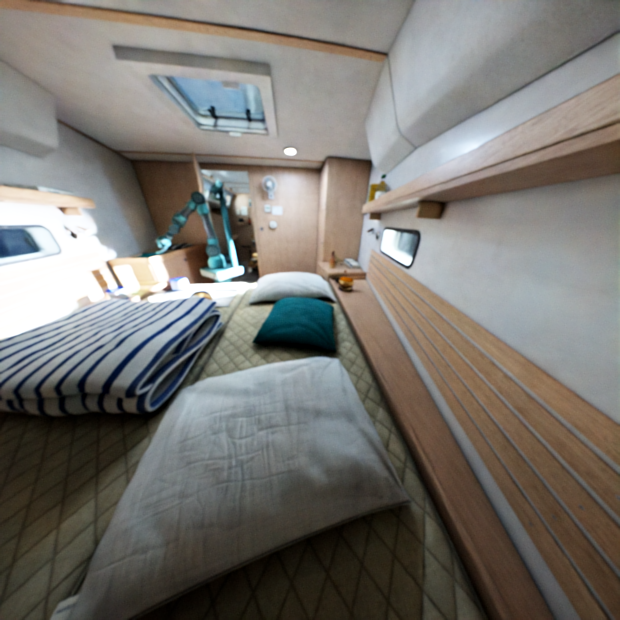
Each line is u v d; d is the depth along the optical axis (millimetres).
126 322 549
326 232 1958
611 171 194
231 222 4635
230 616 215
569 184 248
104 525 283
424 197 459
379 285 1181
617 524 181
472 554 251
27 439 385
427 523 293
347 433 334
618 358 194
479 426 359
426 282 624
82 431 406
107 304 683
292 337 688
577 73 243
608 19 197
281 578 242
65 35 541
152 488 251
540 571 241
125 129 1142
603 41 217
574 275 238
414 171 769
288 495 257
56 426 414
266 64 655
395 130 734
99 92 799
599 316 211
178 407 369
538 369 267
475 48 314
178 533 219
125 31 534
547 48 250
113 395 370
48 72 681
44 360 395
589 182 227
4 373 369
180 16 494
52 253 893
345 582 239
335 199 1807
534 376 271
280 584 237
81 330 513
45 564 242
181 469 268
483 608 230
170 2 450
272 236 2318
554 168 196
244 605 223
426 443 415
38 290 805
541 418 256
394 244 1218
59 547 256
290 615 216
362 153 1527
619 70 204
